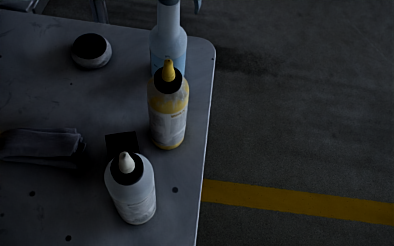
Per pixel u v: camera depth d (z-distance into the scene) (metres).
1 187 0.585
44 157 0.594
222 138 1.494
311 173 1.456
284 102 1.609
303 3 1.924
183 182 0.617
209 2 1.862
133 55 0.736
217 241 1.295
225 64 1.680
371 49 1.811
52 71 0.700
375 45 1.827
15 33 0.735
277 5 1.898
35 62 0.706
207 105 0.696
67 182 0.599
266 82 1.652
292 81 1.669
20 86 0.677
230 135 1.504
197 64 0.740
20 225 0.560
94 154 0.627
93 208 0.582
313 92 1.650
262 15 1.853
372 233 1.362
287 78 1.674
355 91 1.675
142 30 0.770
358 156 1.513
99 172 0.612
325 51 1.776
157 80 0.489
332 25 1.866
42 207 0.576
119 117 0.665
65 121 0.651
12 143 0.580
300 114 1.586
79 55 0.687
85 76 0.701
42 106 0.661
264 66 1.696
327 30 1.846
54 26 0.753
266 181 1.422
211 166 1.430
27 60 0.706
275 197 1.394
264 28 1.811
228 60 1.693
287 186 1.420
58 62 0.711
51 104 0.665
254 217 1.349
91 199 0.589
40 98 0.669
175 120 0.547
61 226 0.565
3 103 0.657
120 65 0.721
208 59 0.749
